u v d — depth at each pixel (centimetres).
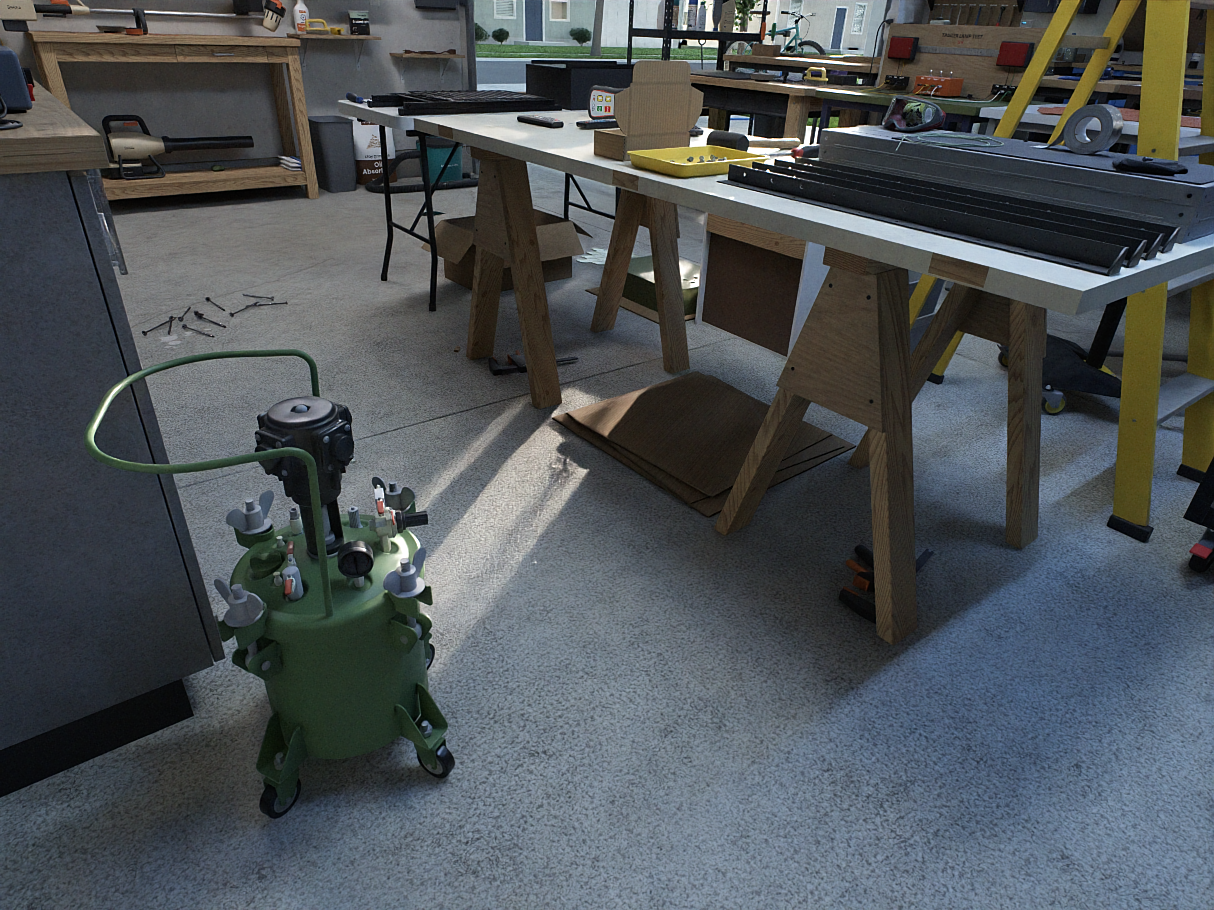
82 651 113.4
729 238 286.2
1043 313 170.3
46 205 88.9
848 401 141.2
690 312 317.4
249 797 116.9
